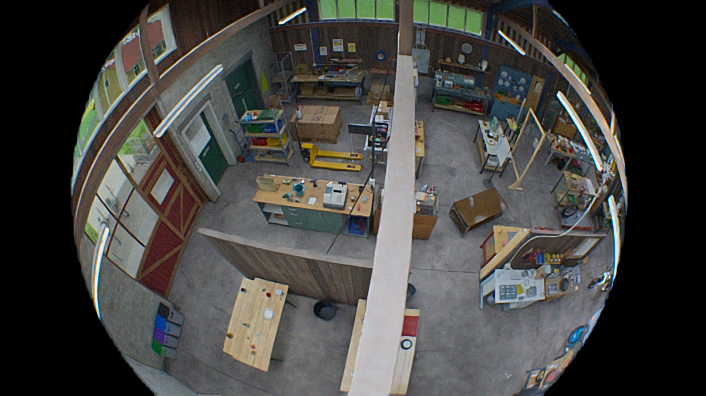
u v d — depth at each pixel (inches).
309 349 148.21
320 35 259.49
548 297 135.59
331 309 165.59
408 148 37.66
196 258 190.94
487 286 153.45
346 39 259.93
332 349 148.06
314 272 117.94
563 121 243.57
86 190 43.05
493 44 215.41
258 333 127.83
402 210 31.24
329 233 202.35
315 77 288.32
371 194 177.85
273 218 208.17
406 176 34.42
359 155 247.09
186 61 90.19
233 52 204.61
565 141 216.81
